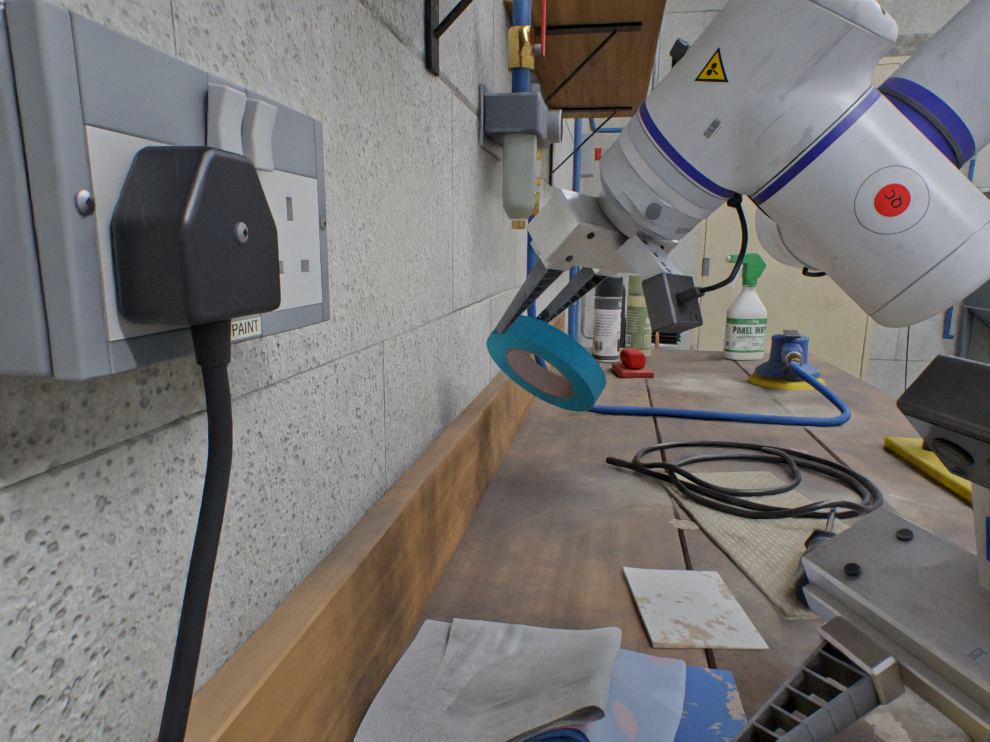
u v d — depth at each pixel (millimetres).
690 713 400
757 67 436
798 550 616
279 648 291
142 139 182
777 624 500
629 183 507
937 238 434
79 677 228
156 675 266
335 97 407
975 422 198
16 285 164
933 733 393
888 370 3724
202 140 208
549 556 602
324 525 415
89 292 166
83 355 165
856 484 775
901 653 253
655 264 530
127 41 176
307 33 368
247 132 226
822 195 449
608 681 360
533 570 575
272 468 348
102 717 239
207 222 174
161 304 171
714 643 470
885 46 426
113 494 238
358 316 457
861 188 438
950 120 545
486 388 825
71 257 161
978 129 549
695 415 1088
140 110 181
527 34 799
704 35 466
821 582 288
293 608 323
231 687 266
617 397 1243
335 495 430
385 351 515
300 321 277
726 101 452
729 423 1068
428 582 519
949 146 552
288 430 363
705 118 462
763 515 677
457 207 728
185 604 196
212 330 192
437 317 661
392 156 511
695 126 467
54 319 164
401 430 564
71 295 162
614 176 516
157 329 191
